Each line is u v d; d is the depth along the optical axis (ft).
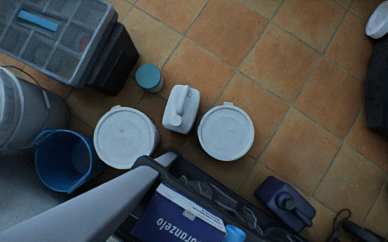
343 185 3.623
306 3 3.882
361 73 3.769
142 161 1.685
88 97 3.803
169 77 3.809
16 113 2.491
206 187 2.926
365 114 3.710
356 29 3.834
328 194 3.616
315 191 3.625
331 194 3.615
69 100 3.803
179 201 1.407
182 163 3.464
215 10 3.892
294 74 3.783
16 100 2.456
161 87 3.723
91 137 3.382
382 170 3.635
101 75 2.920
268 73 3.790
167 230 1.329
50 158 3.185
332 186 3.625
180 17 3.890
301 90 3.765
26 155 3.533
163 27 3.879
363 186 3.615
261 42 3.834
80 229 0.543
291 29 3.846
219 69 3.808
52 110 3.256
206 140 3.053
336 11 3.865
